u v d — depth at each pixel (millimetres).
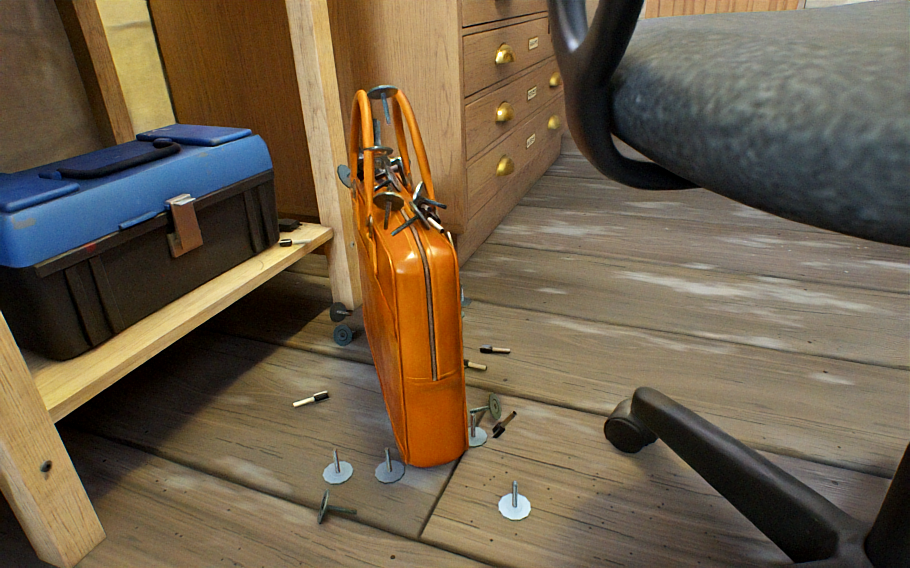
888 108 186
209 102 1264
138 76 1229
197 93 1265
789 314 1015
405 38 1034
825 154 197
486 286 1152
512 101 1343
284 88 1176
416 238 615
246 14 1133
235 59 1189
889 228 200
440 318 618
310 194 1272
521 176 1591
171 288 768
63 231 620
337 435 779
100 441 786
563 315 1048
